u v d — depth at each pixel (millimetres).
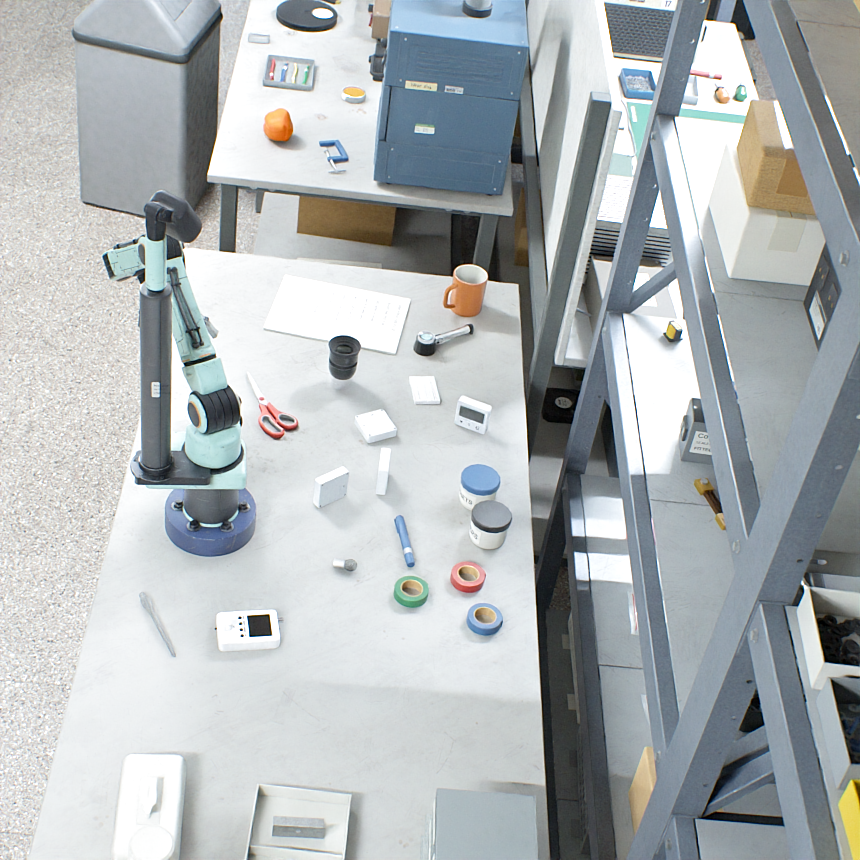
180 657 2501
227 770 2340
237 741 2385
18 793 3156
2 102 5310
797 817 1553
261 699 2454
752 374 2101
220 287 3313
